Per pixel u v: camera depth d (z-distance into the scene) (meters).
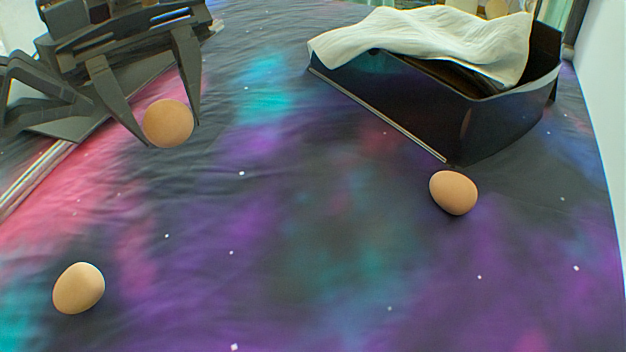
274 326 0.340
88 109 0.265
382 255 0.390
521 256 0.389
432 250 0.394
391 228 0.413
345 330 0.338
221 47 0.707
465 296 0.359
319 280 0.371
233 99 0.578
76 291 0.314
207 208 0.430
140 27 0.315
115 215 0.423
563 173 0.477
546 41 0.493
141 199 0.440
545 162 0.491
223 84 0.610
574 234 0.408
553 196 0.448
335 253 0.392
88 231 0.407
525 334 0.331
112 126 0.541
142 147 0.505
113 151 0.501
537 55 0.526
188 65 0.318
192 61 0.319
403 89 0.479
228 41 0.726
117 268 0.376
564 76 0.670
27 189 0.444
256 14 0.826
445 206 0.409
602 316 0.339
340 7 0.854
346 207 0.432
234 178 0.462
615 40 0.493
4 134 0.216
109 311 0.343
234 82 0.613
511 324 0.338
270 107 0.561
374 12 0.554
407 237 0.405
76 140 0.479
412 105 0.481
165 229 0.410
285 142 0.506
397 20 0.517
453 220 0.421
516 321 0.340
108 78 0.288
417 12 0.623
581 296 0.355
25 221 0.417
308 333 0.336
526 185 0.460
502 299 0.356
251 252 0.392
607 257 0.386
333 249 0.395
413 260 0.386
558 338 0.326
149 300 0.353
